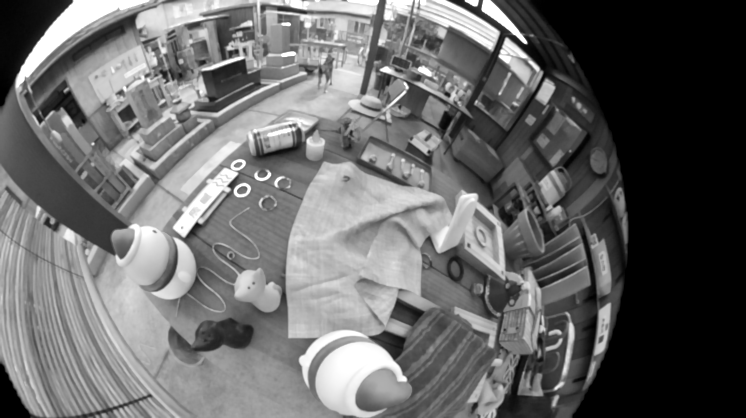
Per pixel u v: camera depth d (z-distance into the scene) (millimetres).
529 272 179
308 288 242
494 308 208
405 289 244
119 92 1360
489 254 281
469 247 267
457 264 282
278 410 691
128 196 1136
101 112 1259
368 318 224
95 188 801
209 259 277
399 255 281
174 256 188
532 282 169
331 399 102
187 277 205
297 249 277
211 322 149
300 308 243
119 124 1591
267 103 2065
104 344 67
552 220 408
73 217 167
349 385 98
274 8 2699
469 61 846
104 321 88
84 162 561
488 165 1396
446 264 282
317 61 2566
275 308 236
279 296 243
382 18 922
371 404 82
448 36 737
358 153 402
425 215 302
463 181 1579
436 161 1676
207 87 1473
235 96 1784
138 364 82
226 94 1667
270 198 332
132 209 1215
